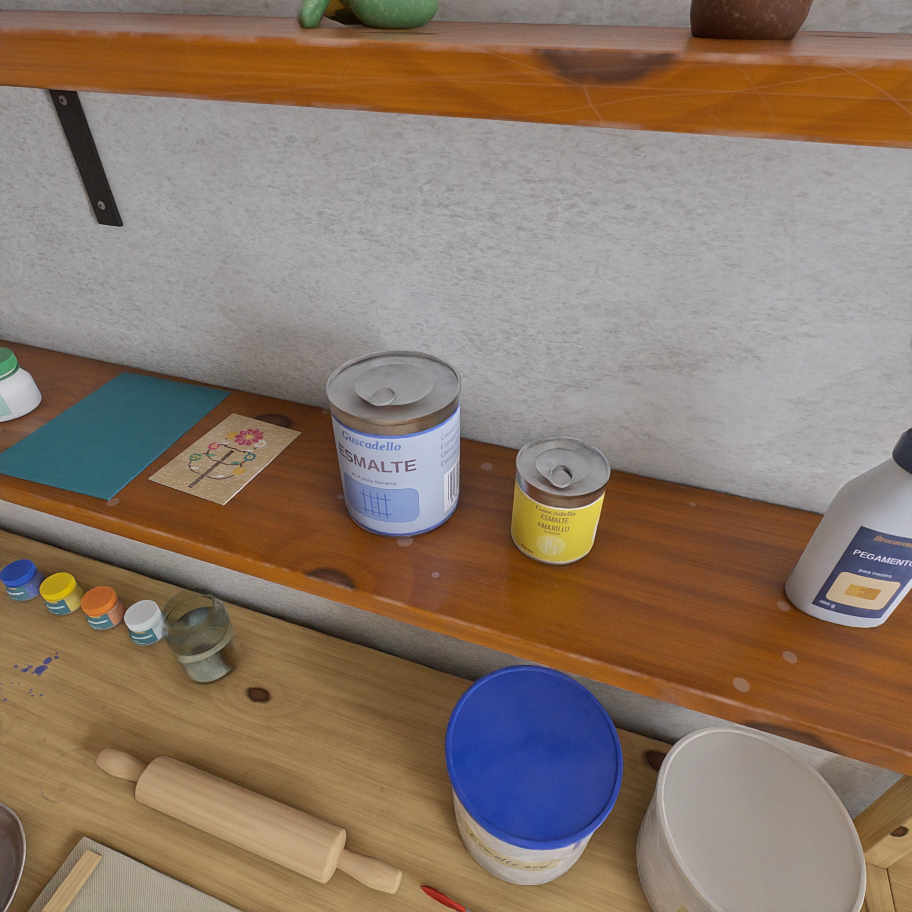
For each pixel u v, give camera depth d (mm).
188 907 633
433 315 530
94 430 601
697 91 193
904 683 391
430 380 457
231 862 676
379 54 217
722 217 407
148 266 607
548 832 565
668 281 445
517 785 599
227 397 657
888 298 404
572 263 461
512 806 583
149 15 406
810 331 433
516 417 569
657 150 396
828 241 395
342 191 487
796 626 425
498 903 649
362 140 456
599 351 498
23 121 549
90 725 800
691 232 419
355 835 699
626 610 435
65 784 740
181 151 514
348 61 222
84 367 706
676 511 519
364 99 229
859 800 759
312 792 736
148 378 684
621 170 410
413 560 471
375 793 736
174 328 649
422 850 688
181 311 630
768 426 489
